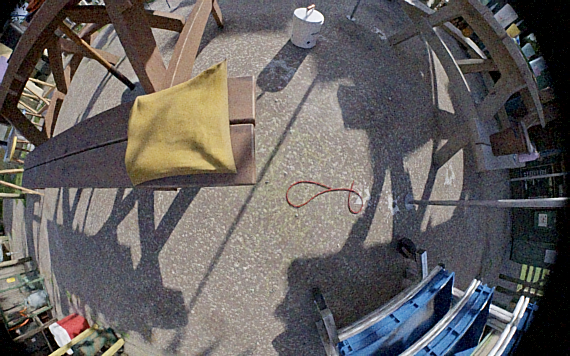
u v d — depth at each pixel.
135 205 0.686
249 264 0.652
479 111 0.329
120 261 0.640
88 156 0.270
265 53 0.798
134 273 0.633
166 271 0.642
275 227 0.674
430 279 0.343
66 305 0.528
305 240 0.665
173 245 0.661
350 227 0.669
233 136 0.269
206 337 0.586
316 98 0.753
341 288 0.628
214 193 0.694
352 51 0.811
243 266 0.651
